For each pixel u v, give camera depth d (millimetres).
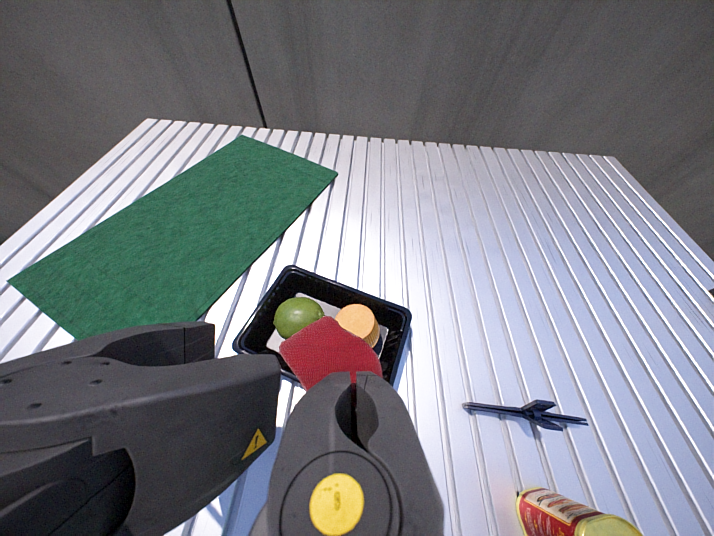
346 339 232
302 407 121
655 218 502
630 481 260
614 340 348
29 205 1100
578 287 400
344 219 471
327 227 441
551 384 311
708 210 1001
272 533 67
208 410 114
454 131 744
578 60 587
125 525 103
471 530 232
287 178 507
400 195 515
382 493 78
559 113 692
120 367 114
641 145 768
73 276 355
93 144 823
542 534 208
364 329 276
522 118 706
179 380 111
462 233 450
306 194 482
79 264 367
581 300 382
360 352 224
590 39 554
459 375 310
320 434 102
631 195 542
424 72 616
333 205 474
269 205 459
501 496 247
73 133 791
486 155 604
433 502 75
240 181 494
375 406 122
